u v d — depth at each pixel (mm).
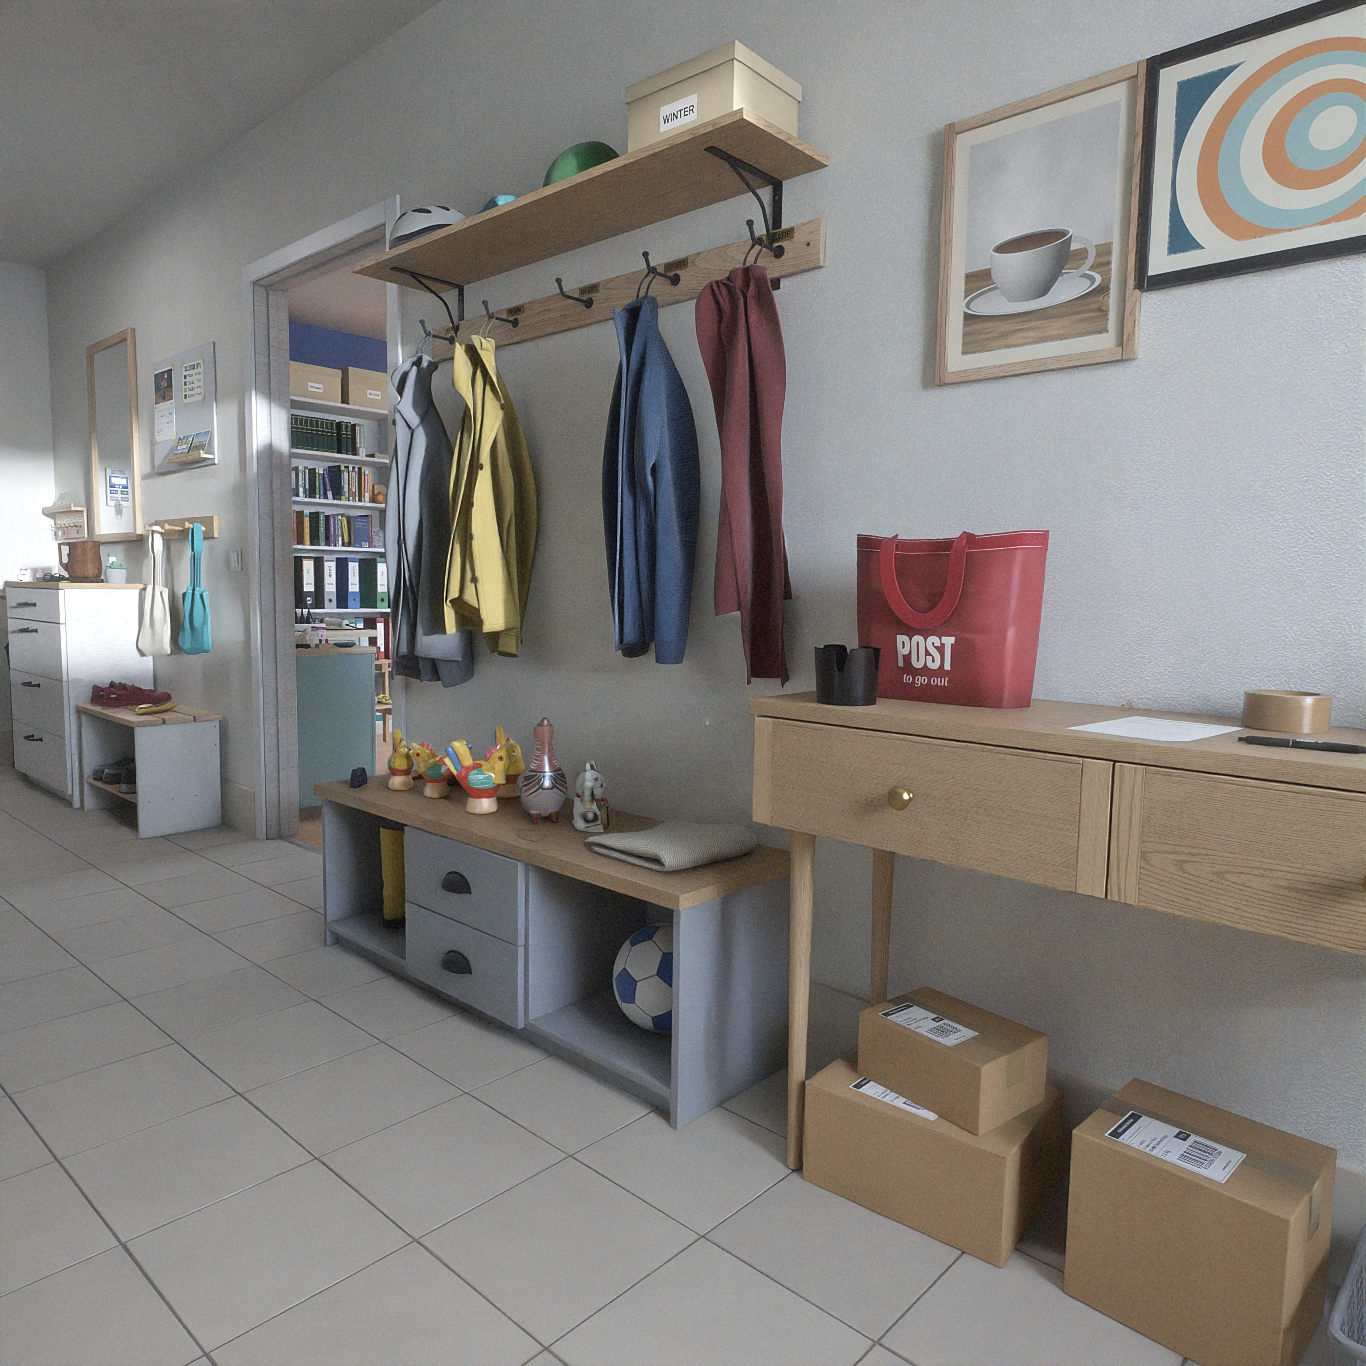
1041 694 1664
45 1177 1613
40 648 4288
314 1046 2080
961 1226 1465
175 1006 2263
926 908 1836
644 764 2320
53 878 3204
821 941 2003
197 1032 2135
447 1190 1595
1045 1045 1562
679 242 2152
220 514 3824
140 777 3676
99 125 3451
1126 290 1518
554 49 2386
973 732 1331
